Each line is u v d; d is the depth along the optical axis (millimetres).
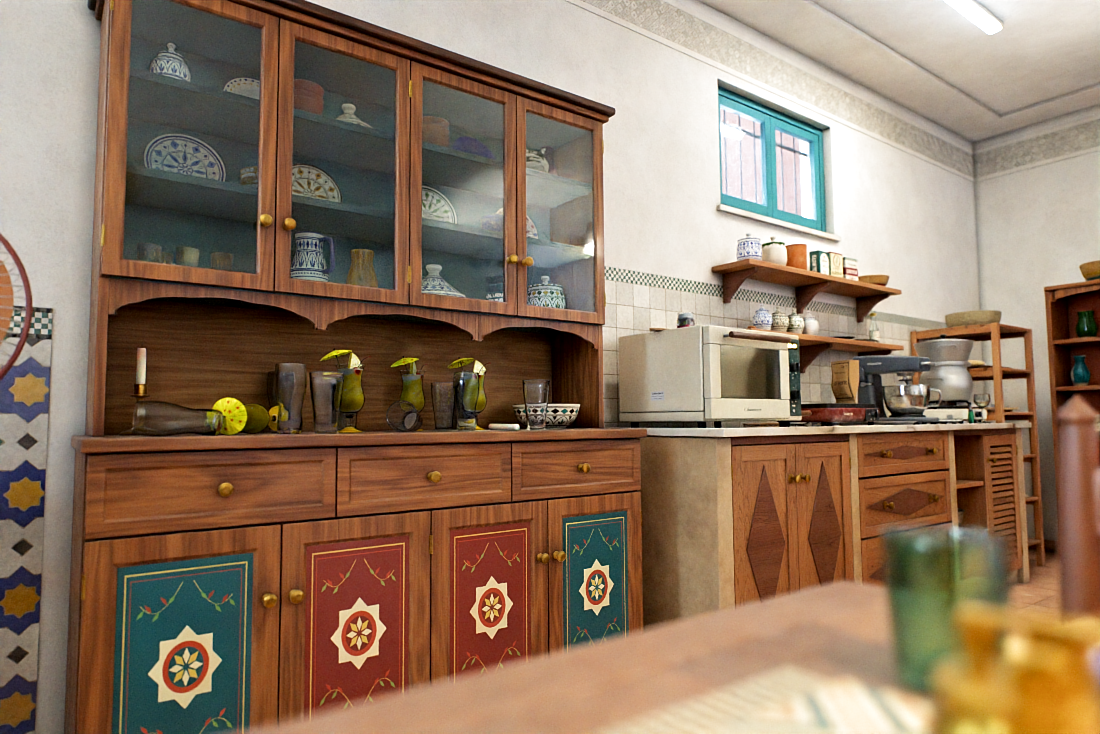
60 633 1753
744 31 3595
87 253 1837
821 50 3857
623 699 424
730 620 588
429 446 1886
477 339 2193
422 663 1836
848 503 2817
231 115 1895
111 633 1435
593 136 2515
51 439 1767
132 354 1873
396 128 2052
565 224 2669
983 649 279
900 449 3093
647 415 2684
